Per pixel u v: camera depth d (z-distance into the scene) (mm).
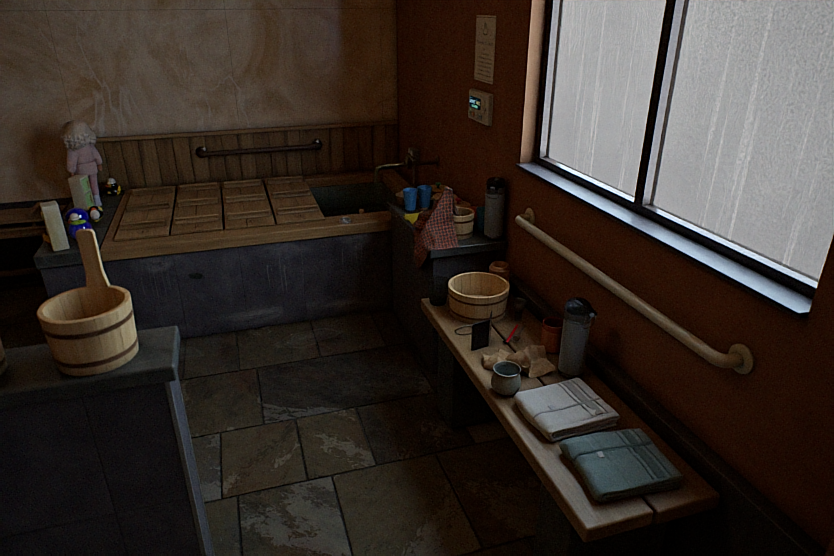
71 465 1143
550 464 1540
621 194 1871
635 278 1744
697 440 1561
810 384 1236
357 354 2885
